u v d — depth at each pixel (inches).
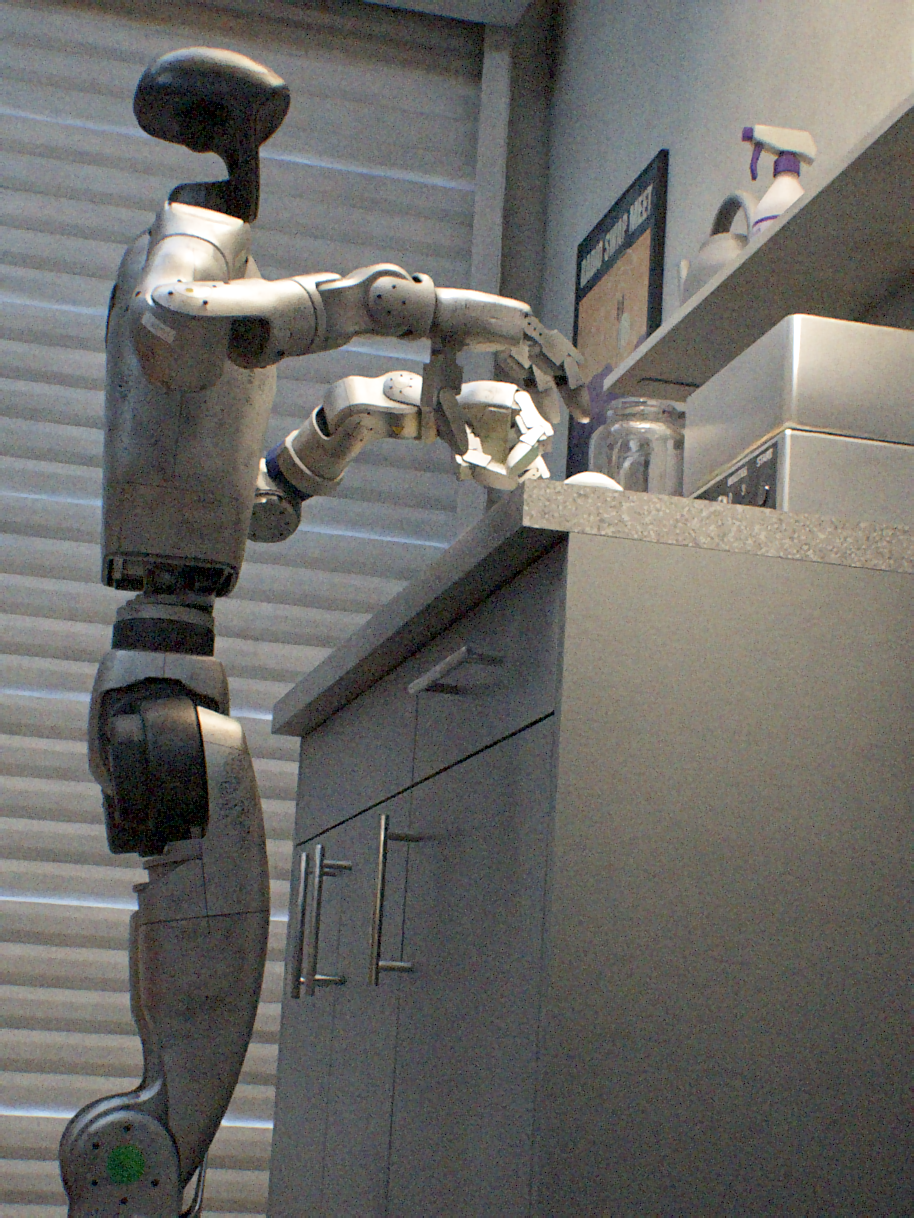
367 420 84.78
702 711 72.01
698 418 86.25
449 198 166.49
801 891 71.85
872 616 74.18
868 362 78.65
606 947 69.82
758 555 73.48
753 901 71.36
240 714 155.19
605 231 151.31
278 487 87.04
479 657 78.01
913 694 74.09
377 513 160.48
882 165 91.71
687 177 137.17
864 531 74.63
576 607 71.48
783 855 71.90
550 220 167.77
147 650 73.46
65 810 150.42
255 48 165.06
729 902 71.14
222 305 65.69
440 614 85.25
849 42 114.11
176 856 68.79
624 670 71.54
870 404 78.39
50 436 155.16
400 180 165.95
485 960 76.48
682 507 73.04
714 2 135.67
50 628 152.57
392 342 163.37
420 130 167.19
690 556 72.82
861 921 72.22
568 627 71.29
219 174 162.08
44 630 152.41
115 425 73.54
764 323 110.54
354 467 160.75
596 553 71.97
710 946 70.73
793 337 78.12
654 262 140.08
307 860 103.39
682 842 71.07
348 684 100.90
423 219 165.92
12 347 155.61
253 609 156.57
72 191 159.03
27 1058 146.68
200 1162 68.11
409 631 88.68
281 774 154.68
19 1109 146.14
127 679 72.94
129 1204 66.78
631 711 71.37
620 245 147.56
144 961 68.62
